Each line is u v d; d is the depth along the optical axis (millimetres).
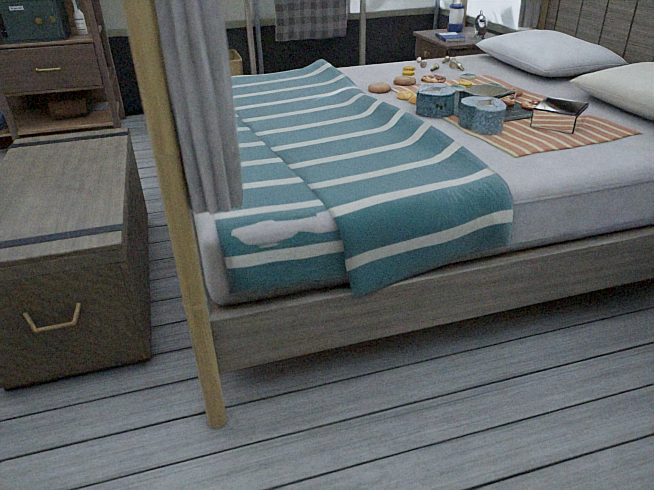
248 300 1391
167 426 1499
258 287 1336
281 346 1444
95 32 3080
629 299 1937
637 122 1876
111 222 1570
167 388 1620
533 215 1515
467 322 1848
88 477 1369
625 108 1924
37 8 2951
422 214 1395
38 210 1646
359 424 1490
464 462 1381
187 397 1588
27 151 2068
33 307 1494
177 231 1159
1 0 2887
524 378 1623
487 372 1647
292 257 1338
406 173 1547
